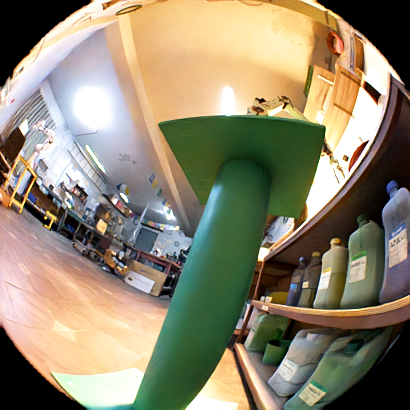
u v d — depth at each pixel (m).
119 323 0.793
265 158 0.321
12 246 0.412
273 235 2.951
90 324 0.536
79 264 1.805
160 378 0.141
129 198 6.314
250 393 0.249
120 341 0.546
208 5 0.448
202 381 0.150
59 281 0.773
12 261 0.300
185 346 0.181
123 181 5.085
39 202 2.552
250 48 1.029
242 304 0.240
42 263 0.769
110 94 2.038
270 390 0.198
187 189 4.275
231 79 1.533
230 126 0.281
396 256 0.093
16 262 0.348
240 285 0.240
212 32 0.916
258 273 1.770
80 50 0.836
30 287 0.332
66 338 0.251
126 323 0.857
